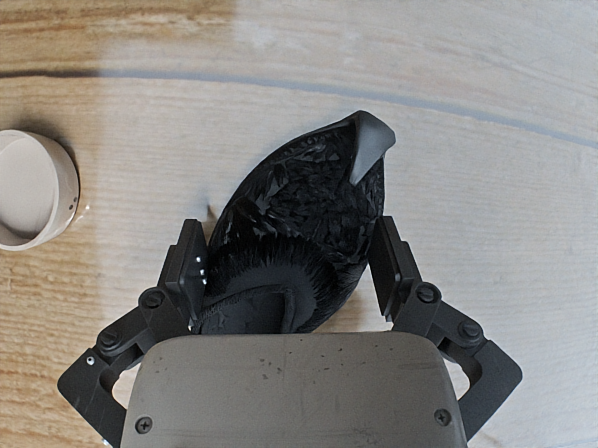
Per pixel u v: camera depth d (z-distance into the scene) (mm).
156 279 193
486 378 101
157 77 180
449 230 210
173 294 128
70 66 173
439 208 207
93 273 188
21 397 191
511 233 216
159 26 176
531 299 226
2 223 173
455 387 226
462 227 211
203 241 159
